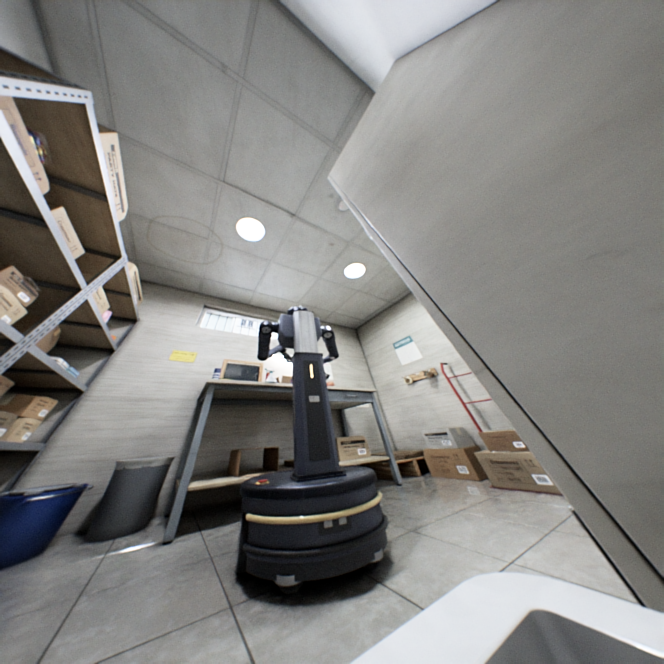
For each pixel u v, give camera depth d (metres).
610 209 0.183
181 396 1.667
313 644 0.372
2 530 0.771
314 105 1.169
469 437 1.698
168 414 1.547
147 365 1.705
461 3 0.433
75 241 1.005
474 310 0.255
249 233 1.846
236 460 1.243
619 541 0.136
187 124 1.200
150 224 1.706
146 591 0.553
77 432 1.272
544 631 0.083
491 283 0.248
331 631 0.395
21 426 1.007
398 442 2.288
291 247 2.008
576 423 0.163
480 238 0.276
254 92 1.108
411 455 1.840
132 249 1.898
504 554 0.587
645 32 0.199
